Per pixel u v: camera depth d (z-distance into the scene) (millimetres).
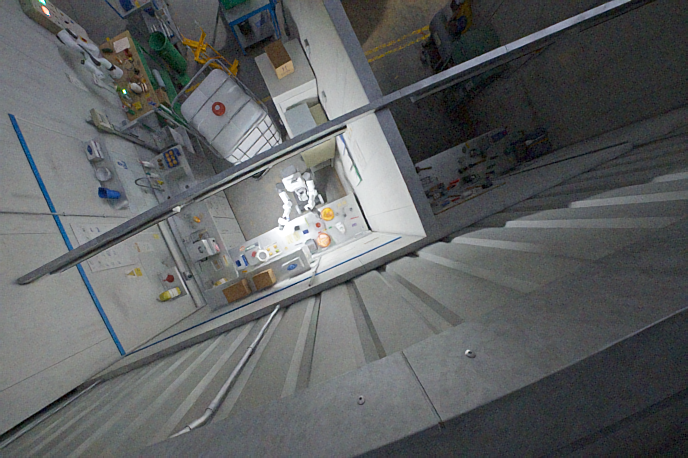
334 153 2907
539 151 2331
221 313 1560
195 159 2898
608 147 1193
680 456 155
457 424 160
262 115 2348
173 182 2785
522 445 163
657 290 175
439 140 3417
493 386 168
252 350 748
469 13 2539
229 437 237
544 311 216
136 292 1836
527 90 2400
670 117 1242
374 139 1258
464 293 544
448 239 1112
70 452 582
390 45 3320
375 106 1052
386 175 1332
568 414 160
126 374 1190
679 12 1261
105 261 1679
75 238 1534
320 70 1717
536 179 1275
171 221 2628
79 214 1614
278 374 556
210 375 745
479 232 953
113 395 924
